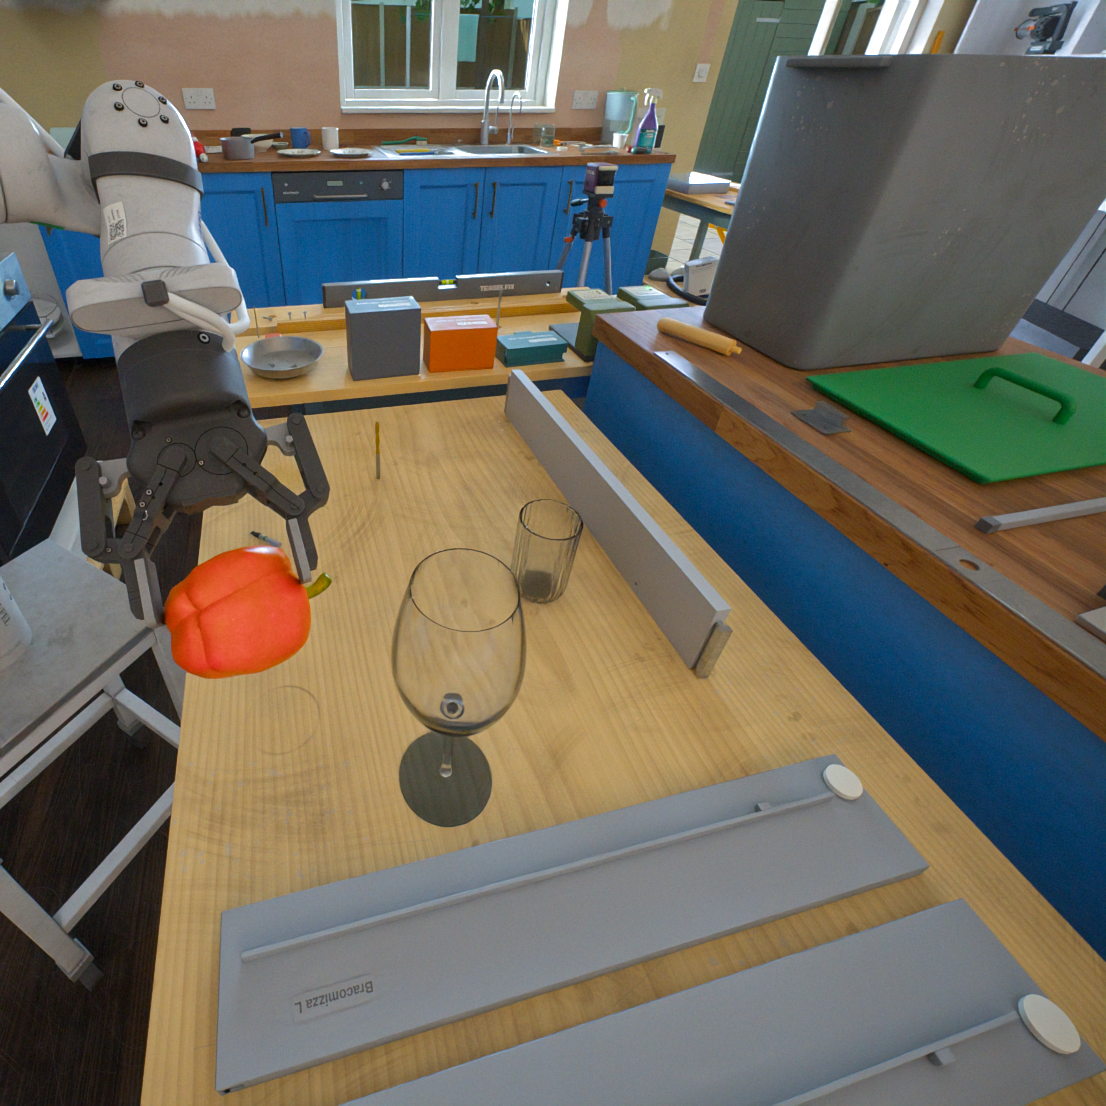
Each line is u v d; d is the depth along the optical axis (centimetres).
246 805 44.9
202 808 44.7
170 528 187.6
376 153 271.1
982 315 80.3
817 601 62.7
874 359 80.6
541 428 82.5
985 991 35.1
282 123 290.9
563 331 118.3
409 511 74.8
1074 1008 35.7
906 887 40.9
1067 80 62.1
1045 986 36.6
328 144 275.7
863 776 47.4
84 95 267.1
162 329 33.4
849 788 44.2
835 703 52.8
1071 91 63.0
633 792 46.1
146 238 36.0
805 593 64.1
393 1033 33.3
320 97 288.2
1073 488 57.6
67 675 74.0
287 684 53.7
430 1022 33.7
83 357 274.3
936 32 338.4
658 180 288.3
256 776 46.8
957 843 43.3
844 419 65.8
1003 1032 33.6
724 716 51.6
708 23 308.5
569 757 48.4
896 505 54.5
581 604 62.2
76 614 82.2
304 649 57.0
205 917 39.0
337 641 57.8
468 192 271.1
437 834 43.4
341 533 71.2
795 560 64.9
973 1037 33.4
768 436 65.0
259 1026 33.5
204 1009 35.2
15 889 74.4
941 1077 32.1
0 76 256.7
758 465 66.5
